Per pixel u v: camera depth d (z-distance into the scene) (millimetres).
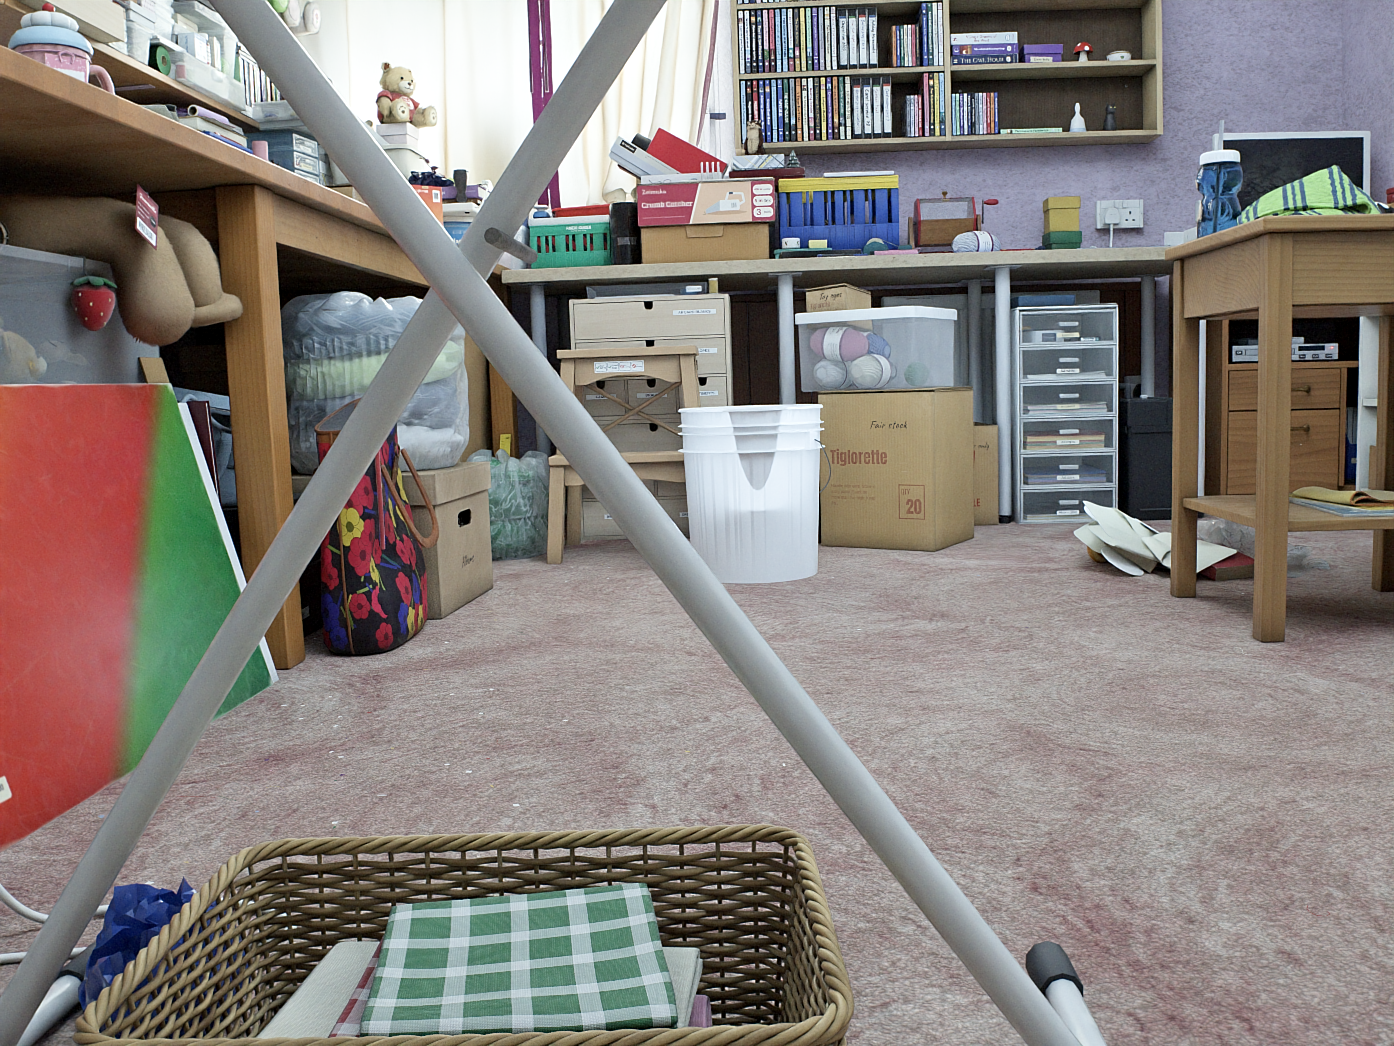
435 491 2089
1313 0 3562
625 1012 557
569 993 581
